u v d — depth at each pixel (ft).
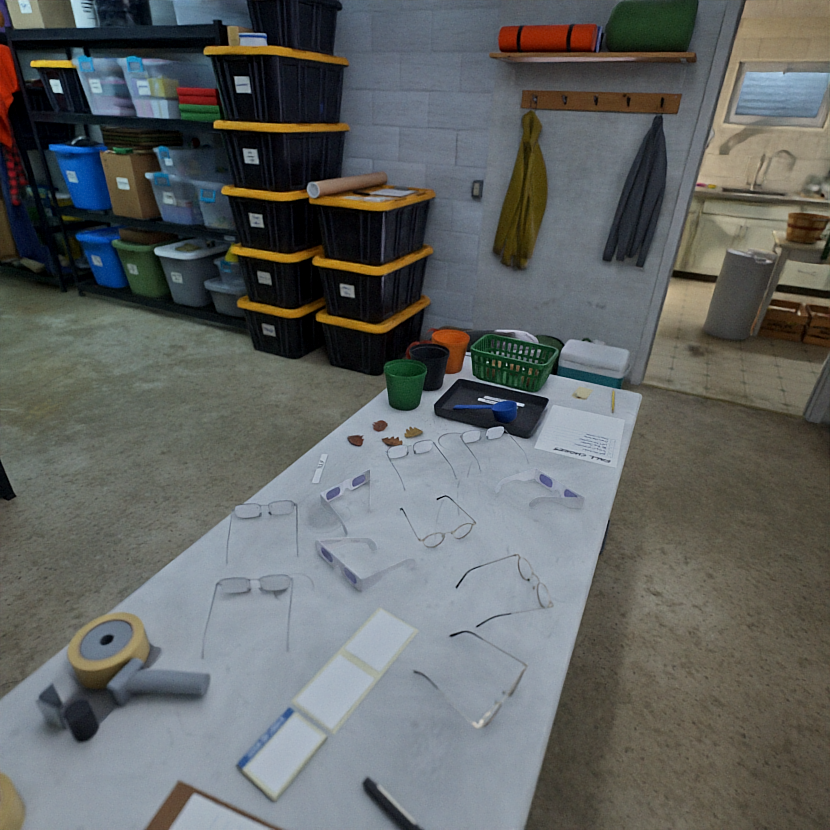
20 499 7.722
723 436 9.942
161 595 3.265
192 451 8.925
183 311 13.968
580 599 3.352
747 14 16.487
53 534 7.131
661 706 5.337
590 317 11.561
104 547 6.958
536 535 3.844
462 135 11.088
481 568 3.548
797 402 11.245
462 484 4.338
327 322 11.293
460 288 12.571
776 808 4.579
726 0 8.499
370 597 3.307
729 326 14.135
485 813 2.311
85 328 13.474
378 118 11.694
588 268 11.146
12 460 8.534
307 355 12.497
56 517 7.420
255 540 3.703
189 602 3.227
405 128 11.538
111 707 2.649
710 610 6.403
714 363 12.897
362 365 11.599
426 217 11.646
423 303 12.392
